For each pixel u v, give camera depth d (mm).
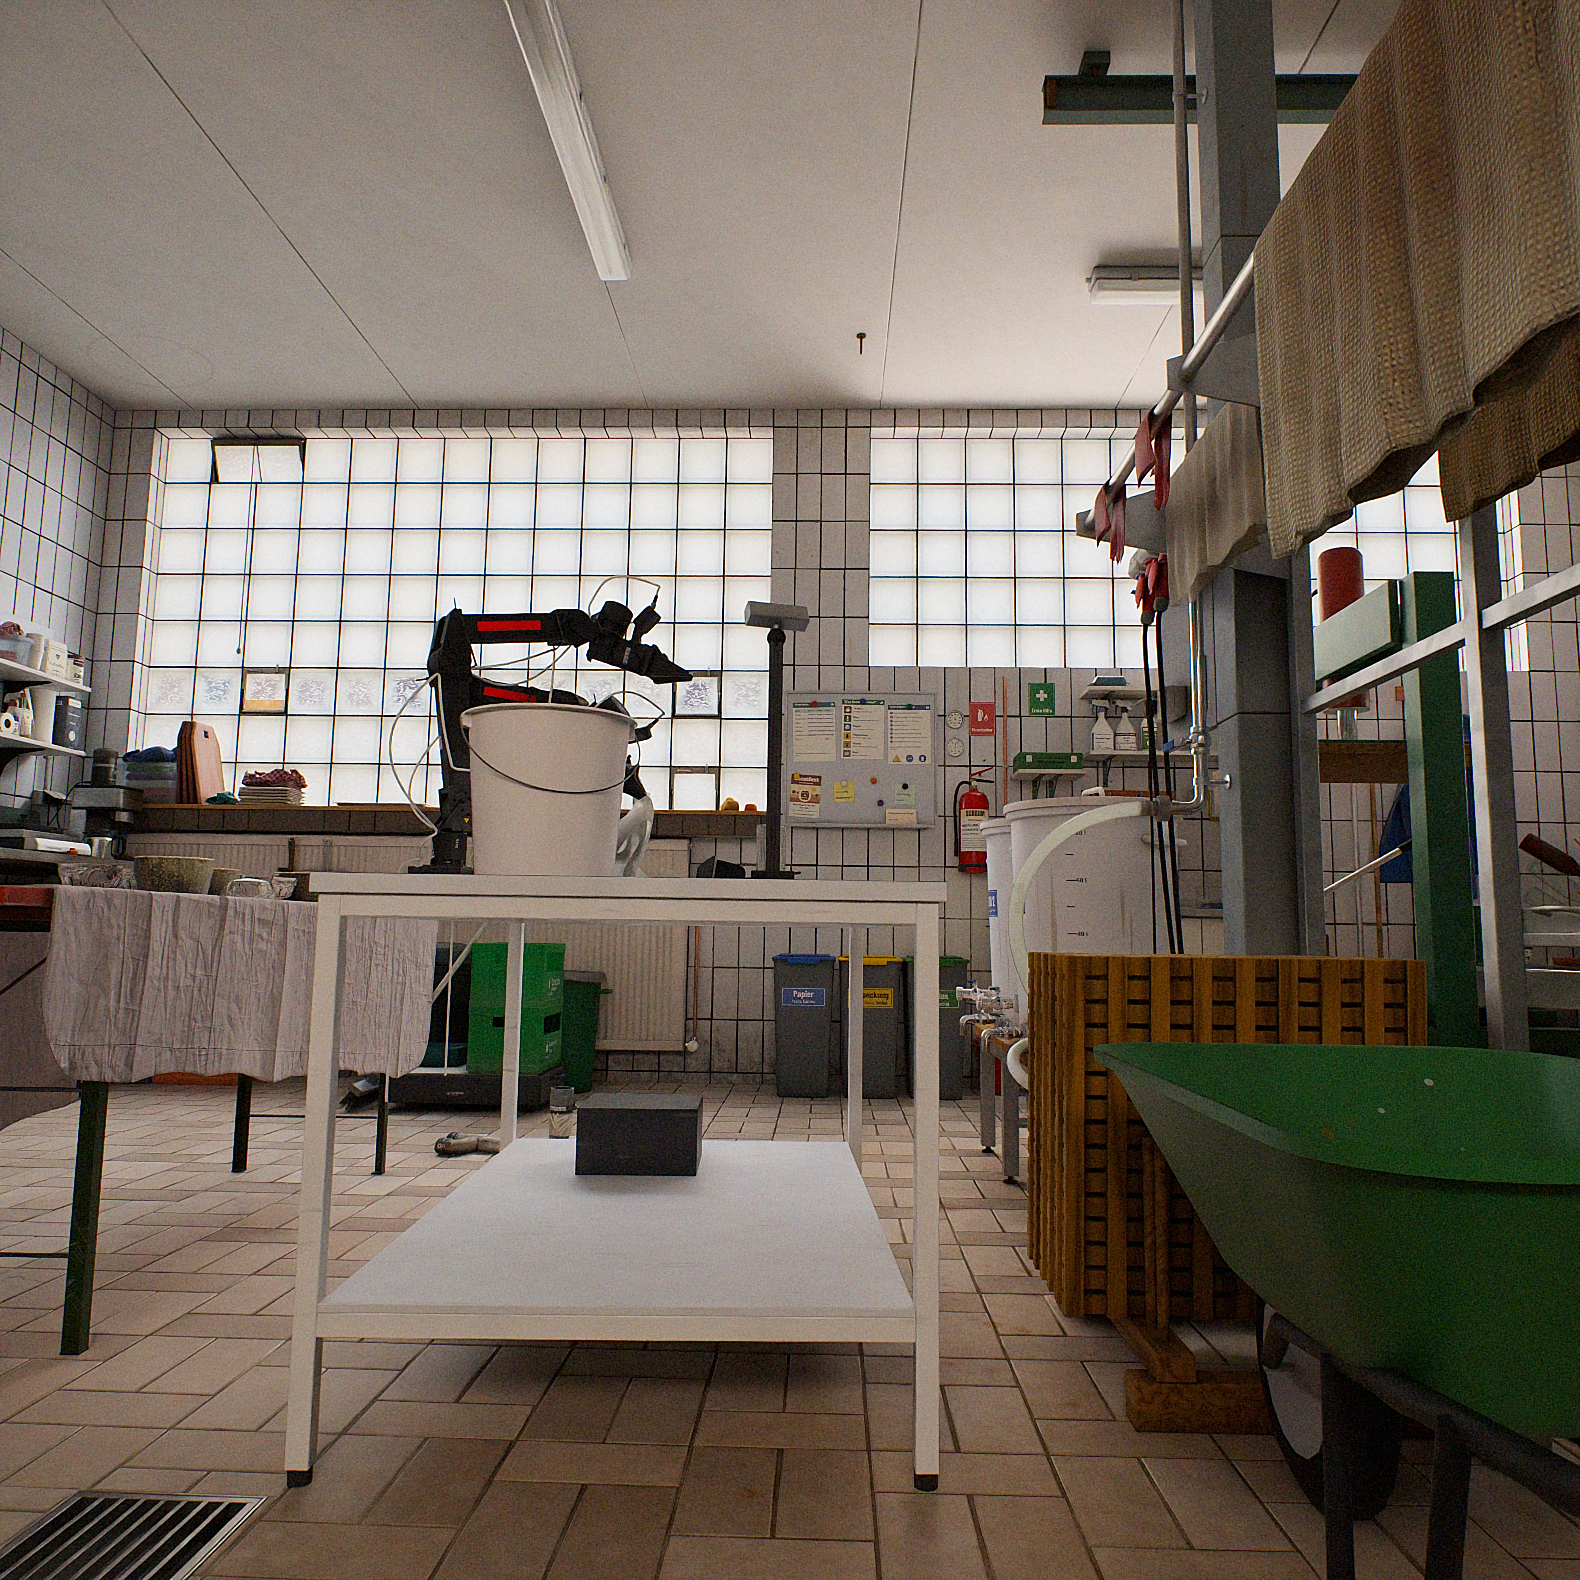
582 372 5719
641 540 6154
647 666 2226
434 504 6213
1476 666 1779
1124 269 4735
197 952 2275
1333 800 5751
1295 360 1378
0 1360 1929
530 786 1766
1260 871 2490
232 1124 4272
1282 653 2546
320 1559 1339
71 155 4137
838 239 4591
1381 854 5695
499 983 4696
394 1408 1768
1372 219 1160
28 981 2562
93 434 6013
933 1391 1545
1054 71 3676
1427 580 2881
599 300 5061
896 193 4299
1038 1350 2060
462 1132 4186
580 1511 1462
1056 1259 1969
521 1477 1551
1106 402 5957
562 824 1780
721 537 6144
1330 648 3303
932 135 3982
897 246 4633
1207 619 2743
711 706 6042
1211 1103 1060
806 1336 1550
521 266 4808
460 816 2071
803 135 3992
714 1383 1888
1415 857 2861
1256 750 2522
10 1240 2660
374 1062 3267
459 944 5352
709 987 5730
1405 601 2924
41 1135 3983
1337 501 1273
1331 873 5708
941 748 5841
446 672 2085
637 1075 5688
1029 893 3213
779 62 3656
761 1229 1964
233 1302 2252
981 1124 3955
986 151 4060
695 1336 1546
